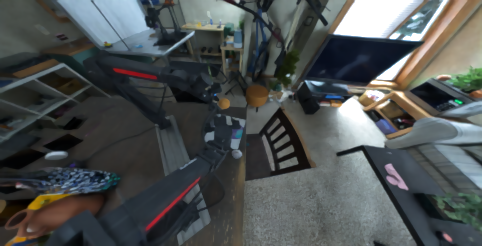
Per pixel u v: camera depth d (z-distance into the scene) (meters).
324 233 1.047
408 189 0.971
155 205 0.162
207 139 0.676
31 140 0.615
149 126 0.724
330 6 1.389
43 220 0.336
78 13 1.461
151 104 0.535
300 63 2.040
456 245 0.750
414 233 0.806
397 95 1.690
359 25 1.535
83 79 1.670
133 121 0.745
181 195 0.209
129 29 2.083
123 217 0.138
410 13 1.394
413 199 0.925
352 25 1.541
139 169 0.559
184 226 0.327
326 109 2.130
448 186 1.133
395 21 1.468
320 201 1.203
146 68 0.365
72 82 1.584
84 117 0.752
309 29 1.718
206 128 0.454
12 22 1.297
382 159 1.137
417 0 1.298
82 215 0.125
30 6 1.392
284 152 1.546
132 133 0.687
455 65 1.565
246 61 2.106
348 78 1.849
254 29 1.976
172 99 2.155
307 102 2.044
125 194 0.492
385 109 1.861
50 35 1.554
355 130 1.833
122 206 0.148
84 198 0.420
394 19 1.452
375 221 1.115
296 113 2.033
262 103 1.811
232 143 0.665
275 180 1.318
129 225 0.134
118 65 0.337
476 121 1.518
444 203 0.800
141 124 0.732
